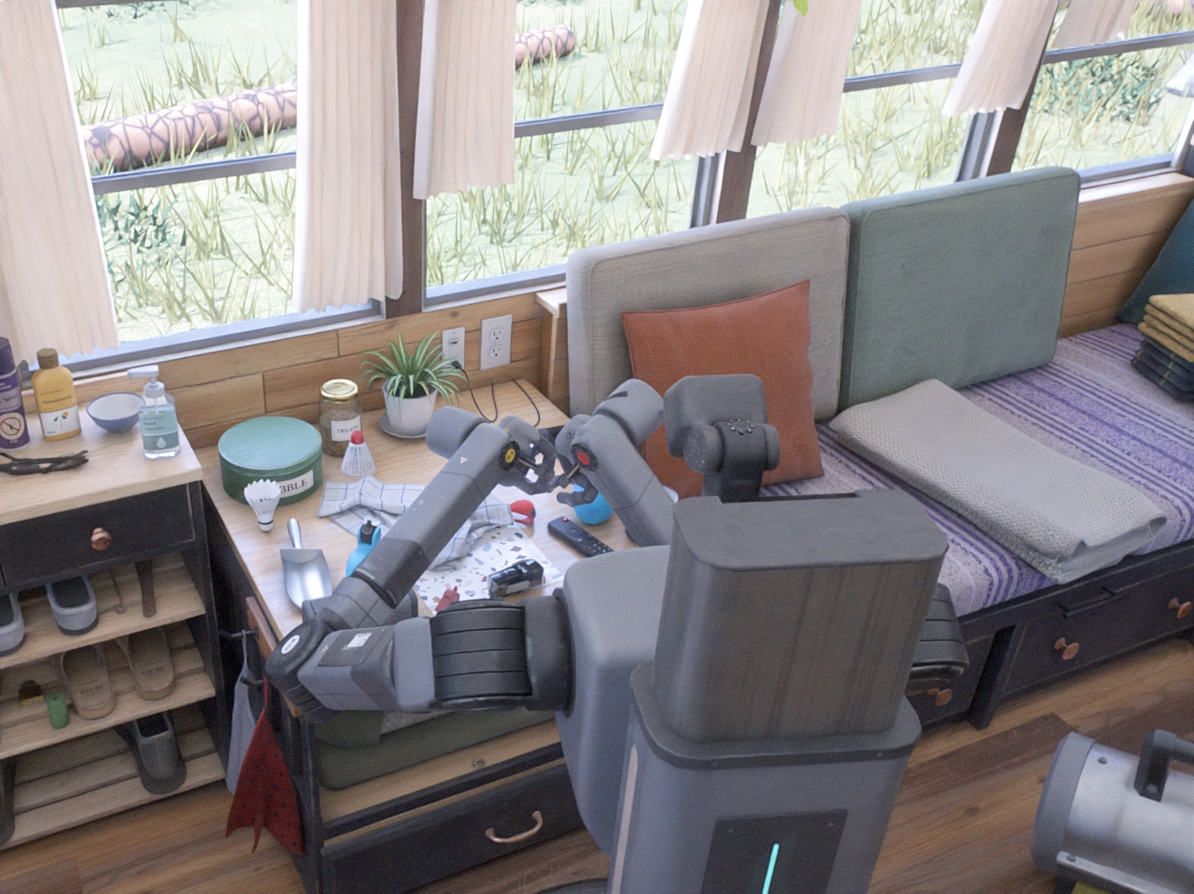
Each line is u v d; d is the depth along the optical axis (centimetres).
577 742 116.6
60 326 195.2
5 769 221.8
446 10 193.5
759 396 110.6
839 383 251.9
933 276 250.3
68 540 185.3
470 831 202.0
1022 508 212.5
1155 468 240.6
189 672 219.5
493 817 202.7
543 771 204.7
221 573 221.2
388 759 200.1
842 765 97.9
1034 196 254.8
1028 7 246.1
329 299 216.1
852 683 95.0
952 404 246.7
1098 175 292.0
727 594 89.0
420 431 224.5
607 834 120.9
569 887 175.8
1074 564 210.1
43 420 192.3
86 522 185.0
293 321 220.0
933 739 237.0
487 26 198.1
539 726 212.5
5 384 185.9
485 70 202.8
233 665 227.9
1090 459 243.5
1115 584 230.2
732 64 223.2
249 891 206.5
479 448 164.4
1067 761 189.3
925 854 212.6
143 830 218.4
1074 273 289.7
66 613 194.9
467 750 207.5
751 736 97.5
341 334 223.0
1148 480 236.5
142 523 189.4
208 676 217.5
